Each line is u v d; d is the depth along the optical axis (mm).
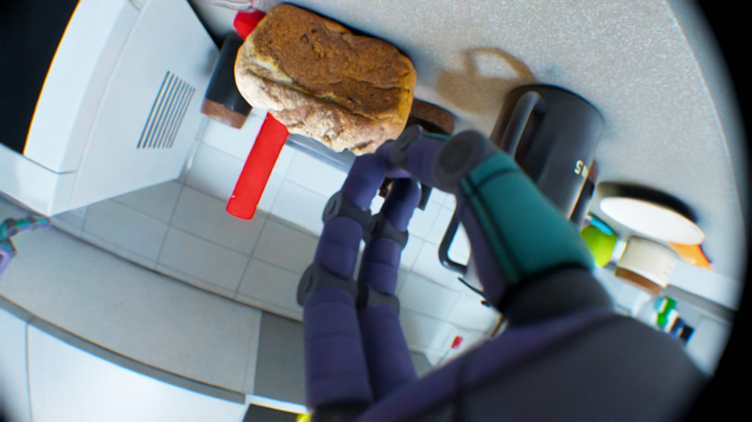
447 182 52
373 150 250
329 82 223
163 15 243
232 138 592
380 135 228
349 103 220
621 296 853
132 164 327
